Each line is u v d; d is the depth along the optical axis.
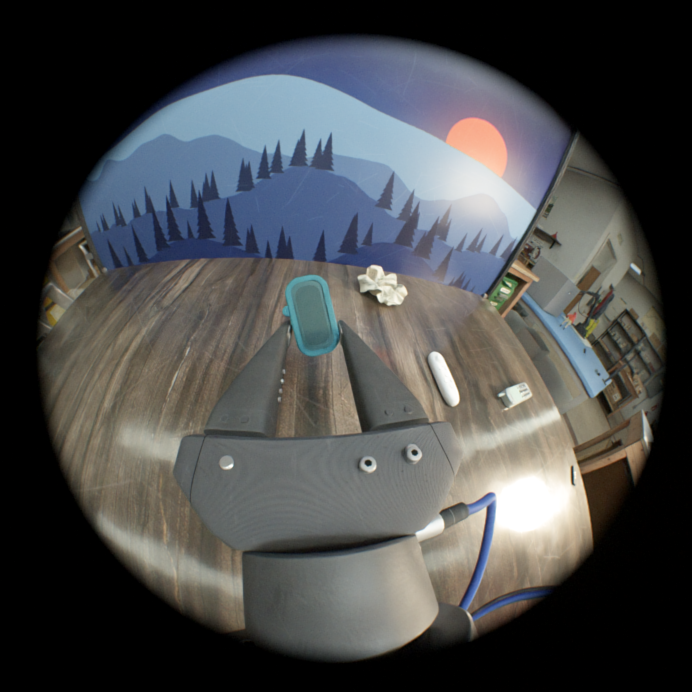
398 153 0.348
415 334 0.465
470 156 0.327
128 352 0.253
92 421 0.143
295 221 0.490
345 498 0.051
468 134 0.274
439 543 0.182
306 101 0.220
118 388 0.204
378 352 0.401
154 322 0.318
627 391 1.768
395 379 0.114
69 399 0.128
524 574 0.115
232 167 0.323
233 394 0.090
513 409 0.374
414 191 0.436
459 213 0.481
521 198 0.397
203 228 0.439
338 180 0.407
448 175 0.387
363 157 0.358
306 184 0.407
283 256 0.577
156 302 0.355
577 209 1.160
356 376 0.117
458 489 0.243
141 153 0.169
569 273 1.591
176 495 0.154
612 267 1.217
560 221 1.517
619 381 2.069
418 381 0.373
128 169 0.181
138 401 0.210
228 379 0.291
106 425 0.156
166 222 0.378
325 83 0.184
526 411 0.377
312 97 0.213
